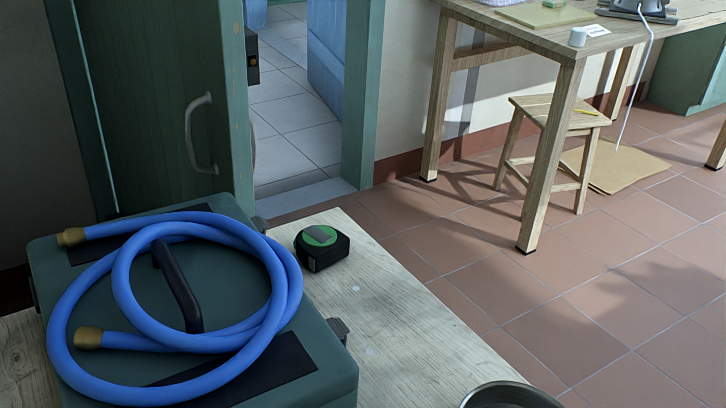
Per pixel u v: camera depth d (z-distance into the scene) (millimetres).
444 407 707
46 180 1917
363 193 2707
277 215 2534
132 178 1680
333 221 1005
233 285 691
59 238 717
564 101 2025
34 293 708
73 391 563
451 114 2822
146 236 677
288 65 3937
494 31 2198
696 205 2754
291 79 3749
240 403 559
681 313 2158
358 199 2664
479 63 2604
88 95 1811
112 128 1718
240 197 988
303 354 608
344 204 2626
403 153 2768
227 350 591
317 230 915
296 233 973
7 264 1982
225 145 948
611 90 3373
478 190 2774
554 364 1930
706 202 2779
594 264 2362
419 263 2315
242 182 975
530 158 2732
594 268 2342
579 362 1942
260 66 3899
